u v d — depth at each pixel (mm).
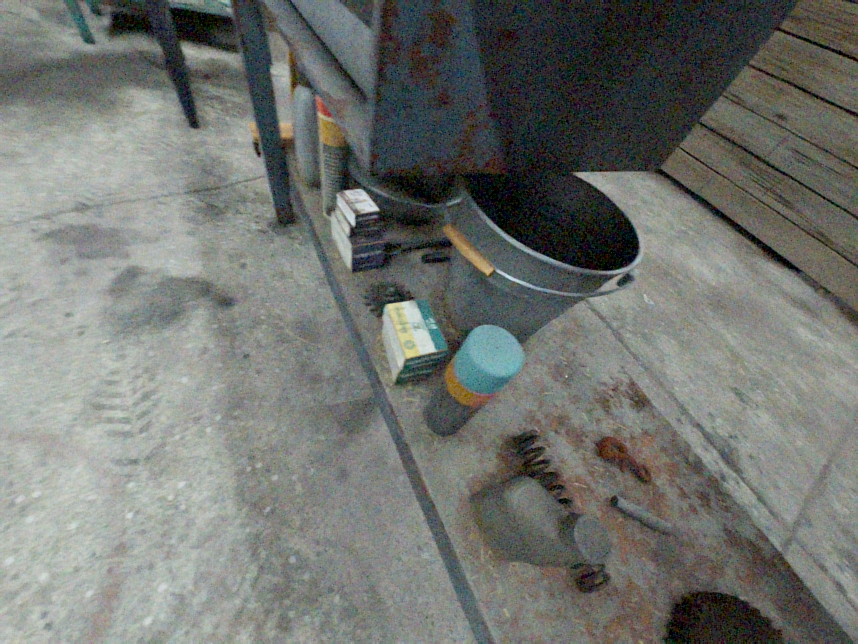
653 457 518
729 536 468
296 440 590
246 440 568
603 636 354
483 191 510
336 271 584
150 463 511
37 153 846
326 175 580
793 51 1514
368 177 755
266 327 713
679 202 1959
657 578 407
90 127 965
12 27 1203
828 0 1385
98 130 967
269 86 646
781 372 1137
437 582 516
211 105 1224
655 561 419
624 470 479
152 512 475
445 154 304
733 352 1133
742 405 973
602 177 1863
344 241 563
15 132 871
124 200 828
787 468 864
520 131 324
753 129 1709
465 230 414
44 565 413
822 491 850
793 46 1510
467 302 490
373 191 618
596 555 237
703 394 957
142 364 598
